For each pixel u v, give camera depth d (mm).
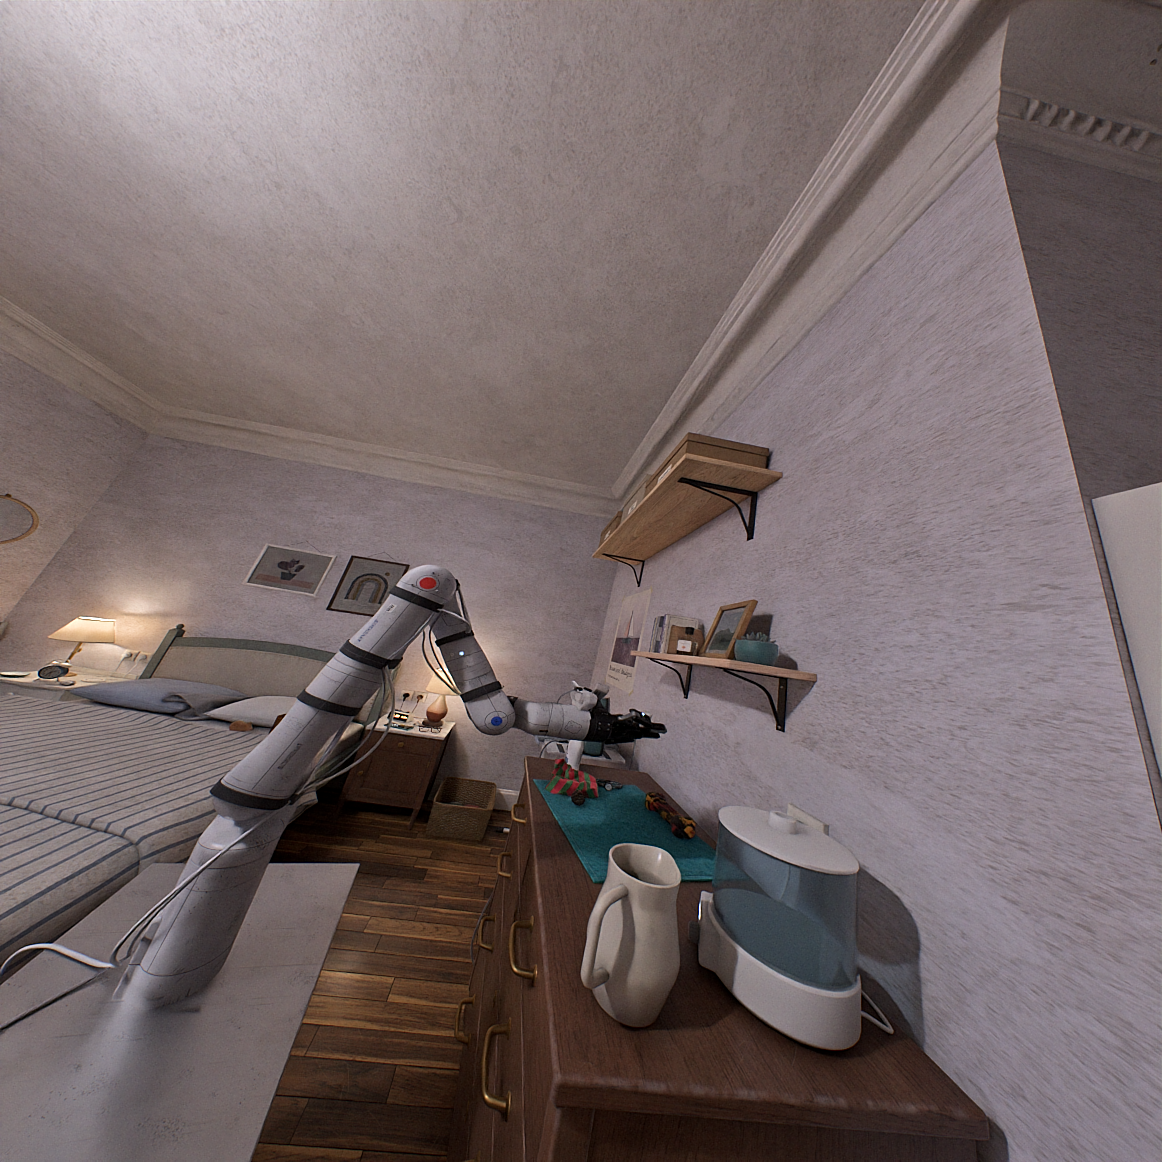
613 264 1134
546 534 2775
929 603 549
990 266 613
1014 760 413
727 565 1165
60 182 1156
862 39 676
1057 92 664
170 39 815
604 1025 366
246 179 1064
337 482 2711
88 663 2184
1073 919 344
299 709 489
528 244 1116
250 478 2645
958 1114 339
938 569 551
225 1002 407
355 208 1094
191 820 951
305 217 1142
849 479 775
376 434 2427
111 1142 294
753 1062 354
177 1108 319
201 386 2190
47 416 2124
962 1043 388
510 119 854
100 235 1315
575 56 748
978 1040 378
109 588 2320
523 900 675
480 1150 490
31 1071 327
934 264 726
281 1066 359
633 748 1370
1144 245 619
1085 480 432
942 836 454
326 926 526
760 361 1301
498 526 2751
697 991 422
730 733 905
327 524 2606
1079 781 364
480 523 2741
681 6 672
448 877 1514
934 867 452
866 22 658
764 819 524
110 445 2454
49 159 1095
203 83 877
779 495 1003
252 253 1290
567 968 425
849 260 955
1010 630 449
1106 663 370
